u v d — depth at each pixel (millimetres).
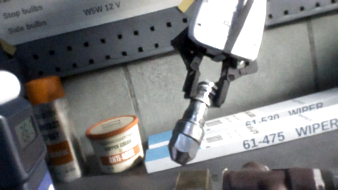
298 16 577
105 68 589
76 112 603
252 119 528
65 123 495
